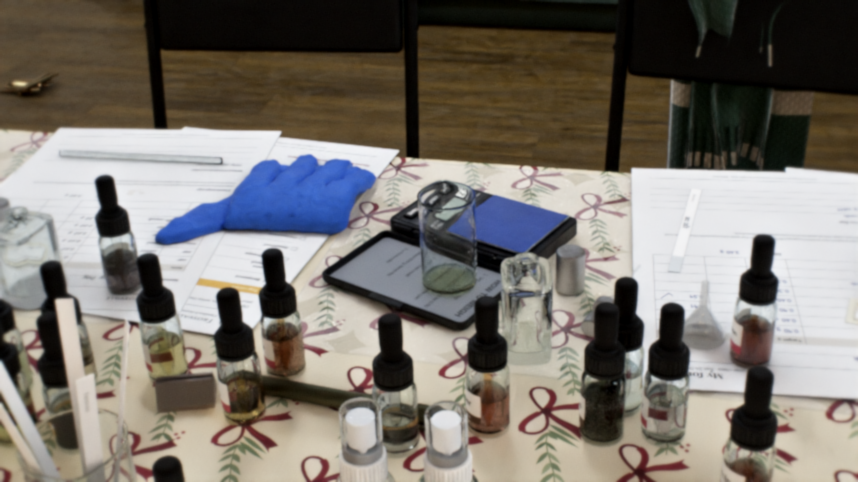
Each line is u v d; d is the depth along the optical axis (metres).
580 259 0.746
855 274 0.766
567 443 0.627
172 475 0.489
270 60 3.310
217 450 0.633
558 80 3.091
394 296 0.759
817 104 2.884
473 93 3.031
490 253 0.787
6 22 3.713
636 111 2.886
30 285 0.792
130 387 0.688
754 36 1.365
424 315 0.736
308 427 0.648
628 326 0.618
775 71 1.369
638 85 3.039
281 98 3.048
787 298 0.743
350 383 0.683
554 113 2.893
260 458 0.625
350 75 3.180
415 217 0.833
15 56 3.419
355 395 0.654
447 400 0.665
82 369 0.544
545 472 0.607
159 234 0.838
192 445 0.637
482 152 2.702
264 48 1.555
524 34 3.431
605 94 2.992
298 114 2.946
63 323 0.537
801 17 1.340
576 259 0.745
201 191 0.912
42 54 3.426
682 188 0.888
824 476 0.597
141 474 0.617
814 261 0.783
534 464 0.613
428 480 0.498
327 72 3.207
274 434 0.643
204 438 0.642
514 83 3.083
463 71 3.176
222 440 0.640
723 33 1.373
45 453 0.544
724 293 0.752
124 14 3.744
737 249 0.802
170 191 0.914
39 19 3.729
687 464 0.609
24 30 3.634
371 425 0.490
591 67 3.169
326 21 1.531
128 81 3.200
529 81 3.092
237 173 0.939
